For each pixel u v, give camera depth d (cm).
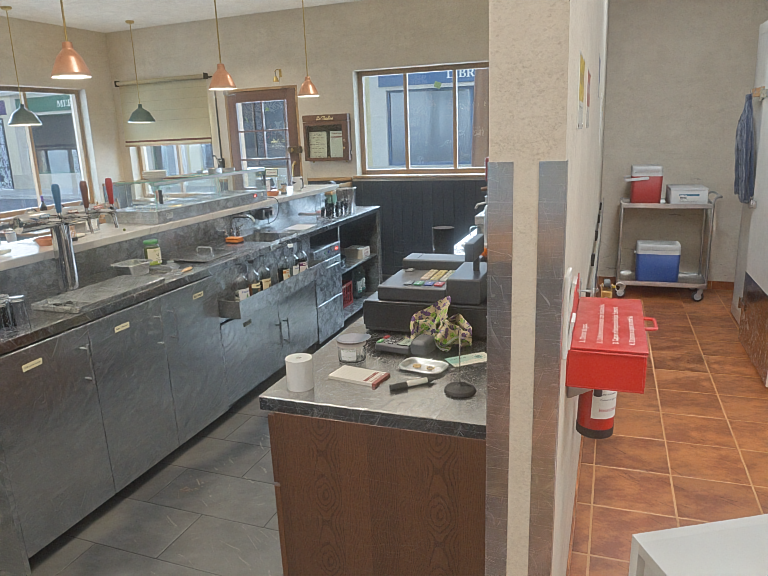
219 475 290.3
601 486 269.1
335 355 180.5
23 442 220.1
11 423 215.1
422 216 656.7
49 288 287.9
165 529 250.8
